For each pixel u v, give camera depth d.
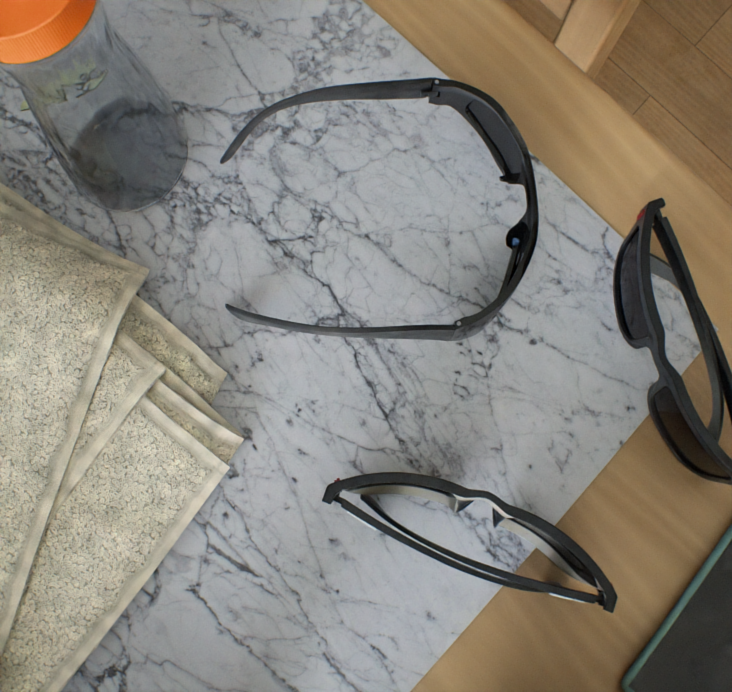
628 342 0.449
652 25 1.299
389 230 0.466
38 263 0.434
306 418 0.450
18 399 0.419
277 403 0.451
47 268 0.434
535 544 0.438
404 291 0.461
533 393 0.452
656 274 0.455
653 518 0.443
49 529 0.421
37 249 0.439
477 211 0.468
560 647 0.432
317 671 0.430
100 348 0.426
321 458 0.447
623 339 0.457
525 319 0.459
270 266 0.463
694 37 1.297
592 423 0.450
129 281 0.445
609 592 0.391
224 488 0.444
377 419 0.450
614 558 0.440
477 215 0.468
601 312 0.459
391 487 0.441
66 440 0.419
